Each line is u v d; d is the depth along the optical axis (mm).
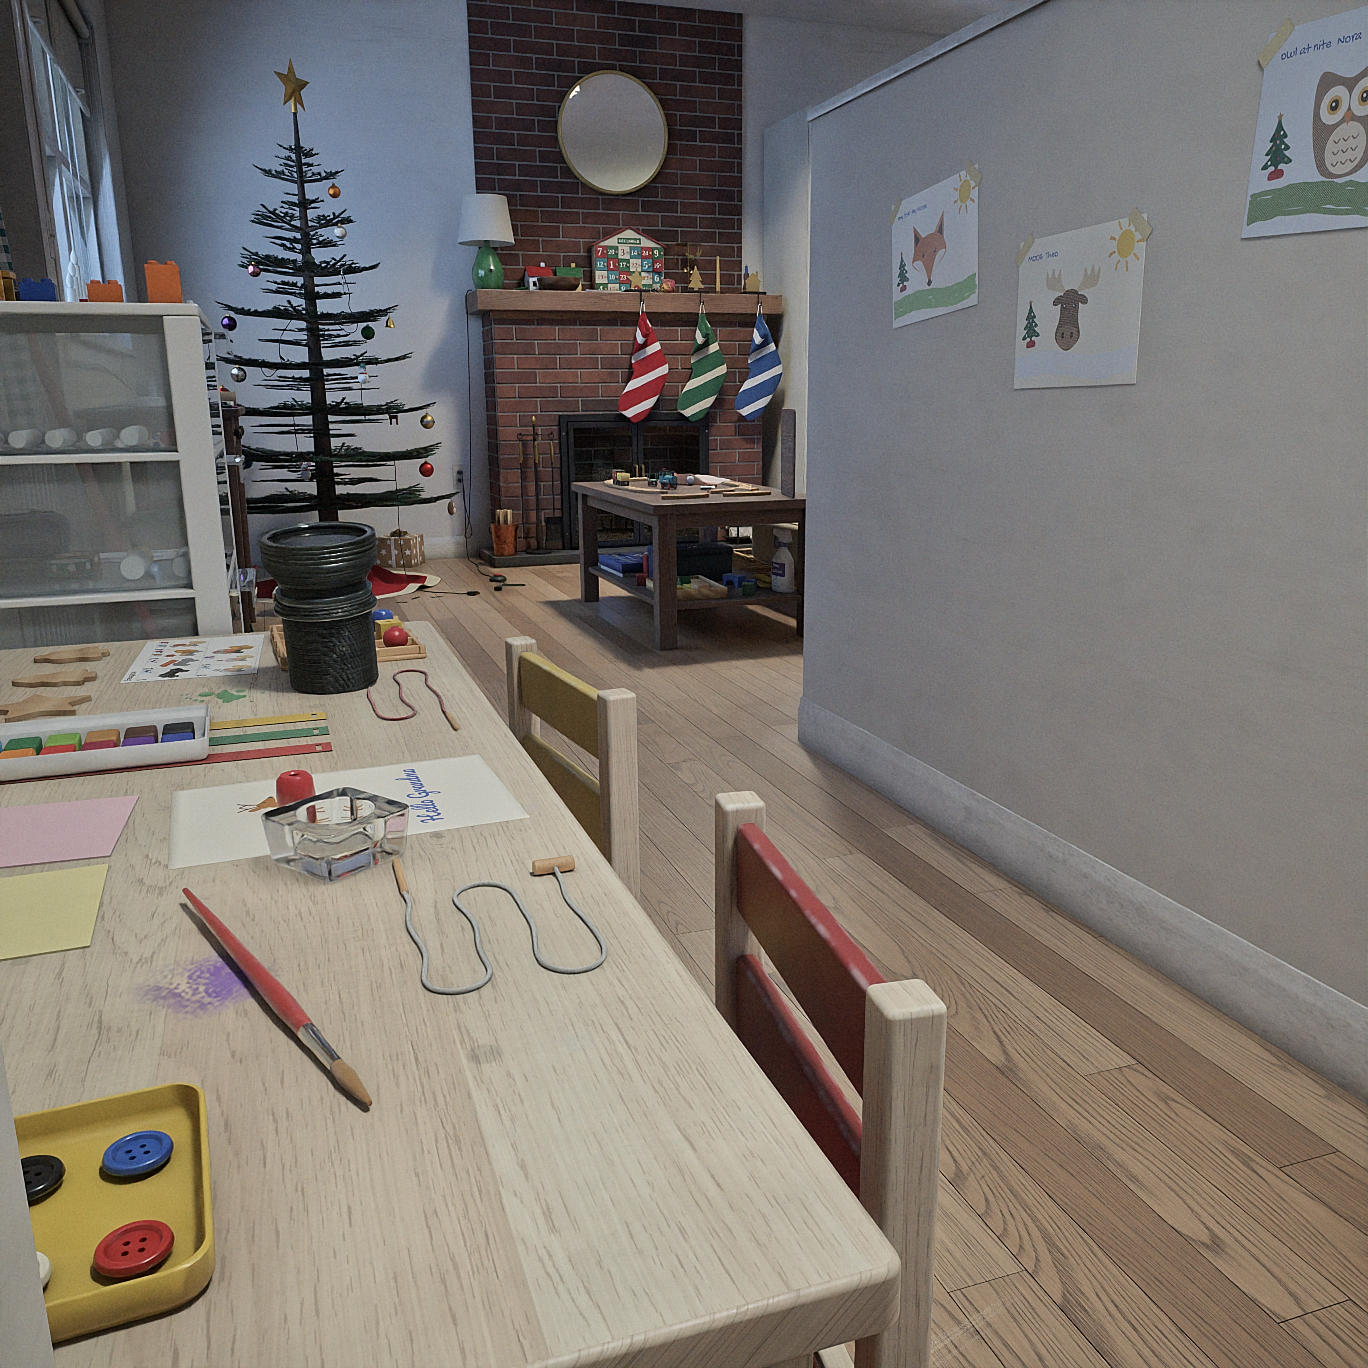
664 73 5676
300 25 5137
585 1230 354
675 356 5732
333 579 961
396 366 5591
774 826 2188
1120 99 1557
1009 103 1782
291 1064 443
